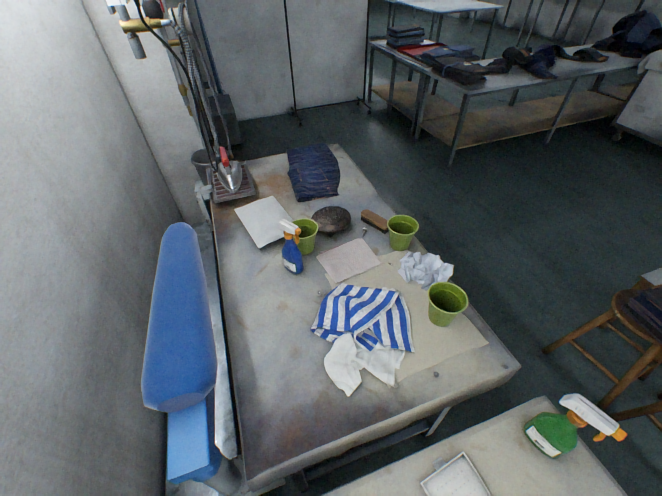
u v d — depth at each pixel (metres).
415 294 1.076
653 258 2.278
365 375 0.882
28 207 0.698
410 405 0.823
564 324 1.916
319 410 0.819
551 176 3.082
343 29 3.954
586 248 2.369
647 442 1.464
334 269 1.162
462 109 2.877
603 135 3.666
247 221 1.299
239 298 1.086
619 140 3.568
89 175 1.024
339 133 3.905
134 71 1.608
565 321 1.931
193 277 0.839
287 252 1.100
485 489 0.687
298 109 4.118
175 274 0.844
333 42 4.013
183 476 0.585
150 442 0.958
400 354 0.915
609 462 1.413
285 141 3.791
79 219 0.894
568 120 3.526
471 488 0.692
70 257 0.804
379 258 1.202
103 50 1.502
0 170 0.645
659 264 2.236
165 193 1.963
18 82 0.782
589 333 1.868
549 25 7.081
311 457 0.774
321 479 1.399
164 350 0.684
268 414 0.816
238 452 1.007
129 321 1.032
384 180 3.116
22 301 0.611
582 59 3.280
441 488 0.694
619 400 1.598
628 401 1.593
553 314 1.968
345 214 1.289
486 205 2.781
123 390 0.885
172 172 2.016
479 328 0.977
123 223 1.194
